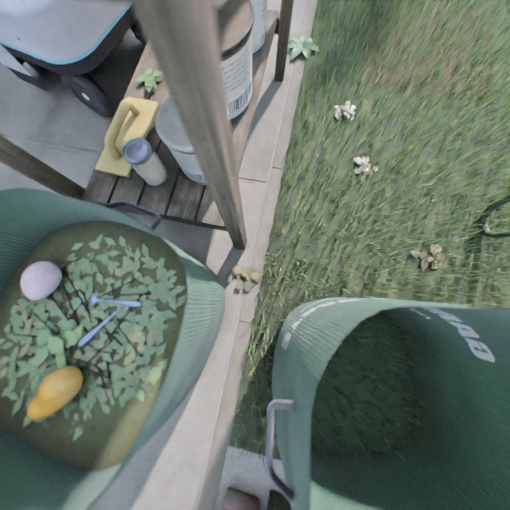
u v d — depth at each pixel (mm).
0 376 416
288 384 383
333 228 797
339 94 907
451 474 487
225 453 650
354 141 879
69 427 389
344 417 638
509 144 848
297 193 836
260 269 775
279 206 826
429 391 600
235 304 751
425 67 942
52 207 420
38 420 393
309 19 1051
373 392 650
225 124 244
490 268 741
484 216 760
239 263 784
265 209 829
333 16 1045
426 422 598
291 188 841
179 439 664
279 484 312
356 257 702
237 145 638
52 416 394
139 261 456
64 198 375
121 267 456
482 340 433
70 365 417
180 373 337
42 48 690
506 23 992
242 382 690
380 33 923
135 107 638
